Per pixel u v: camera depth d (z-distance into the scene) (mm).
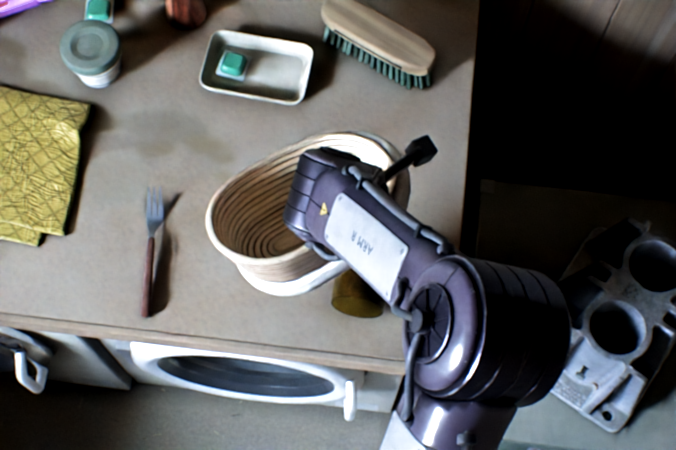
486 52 1817
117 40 1474
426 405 636
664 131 2020
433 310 621
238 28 1573
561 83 1890
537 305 615
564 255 1820
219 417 2239
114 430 2226
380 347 1384
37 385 1833
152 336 1385
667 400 1723
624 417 1699
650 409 1717
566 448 1694
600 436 1698
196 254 1431
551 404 1718
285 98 1523
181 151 1492
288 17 1582
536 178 2308
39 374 1887
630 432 1702
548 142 2128
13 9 1566
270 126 1509
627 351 1654
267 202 1246
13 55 1550
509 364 602
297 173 875
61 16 1577
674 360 1749
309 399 1946
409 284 690
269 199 1246
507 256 1818
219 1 1591
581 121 2022
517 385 615
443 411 624
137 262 1426
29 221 1435
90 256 1428
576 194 1865
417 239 711
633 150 2116
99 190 1467
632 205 1858
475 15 1587
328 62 1552
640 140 2069
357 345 1384
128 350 1784
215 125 1509
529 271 647
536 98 1955
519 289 616
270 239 1233
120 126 1506
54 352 1941
